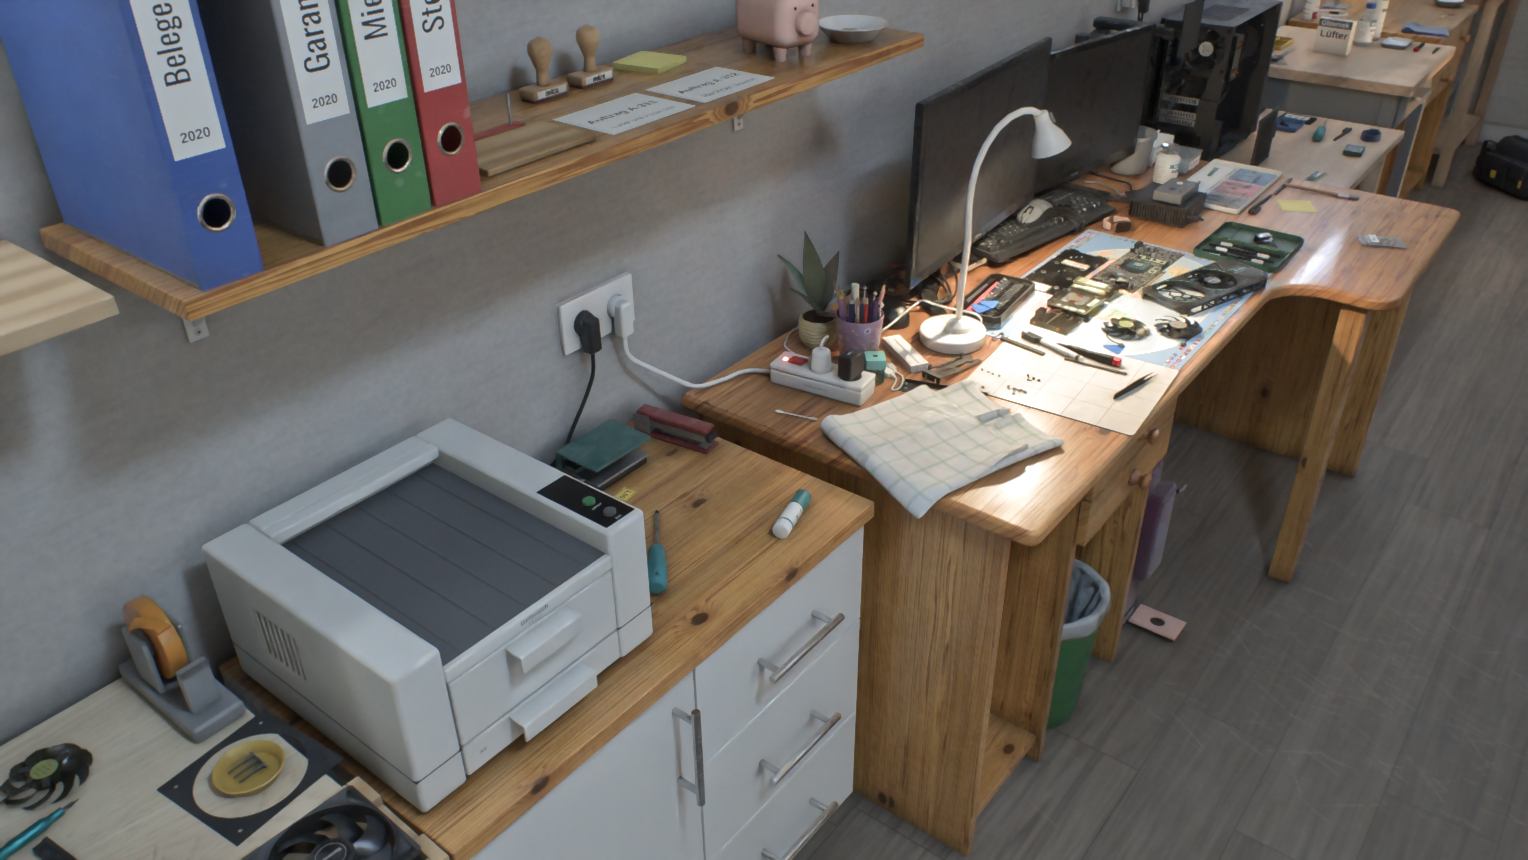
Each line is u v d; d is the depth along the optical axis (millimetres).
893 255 2481
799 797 1864
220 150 957
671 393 2010
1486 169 4820
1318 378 2952
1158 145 2891
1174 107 3342
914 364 1996
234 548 1299
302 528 1349
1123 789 2139
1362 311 2283
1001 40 2561
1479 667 2396
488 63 1481
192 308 975
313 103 1009
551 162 1263
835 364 1949
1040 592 2013
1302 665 2411
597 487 1725
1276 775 2161
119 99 929
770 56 1656
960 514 1662
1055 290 2272
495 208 1566
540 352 1722
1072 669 2177
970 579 1731
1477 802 2098
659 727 1452
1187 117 3195
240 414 1357
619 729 1351
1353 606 2568
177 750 1225
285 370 1387
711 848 1673
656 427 1858
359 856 1076
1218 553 2740
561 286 1713
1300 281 2298
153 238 1002
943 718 1901
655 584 1507
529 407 1740
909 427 1810
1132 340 2086
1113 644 2402
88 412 1214
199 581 1384
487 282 1596
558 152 1291
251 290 1013
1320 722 2273
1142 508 2219
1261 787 2137
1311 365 2949
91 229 1084
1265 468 3048
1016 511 1642
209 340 1297
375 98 1056
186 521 1345
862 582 1886
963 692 1844
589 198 1701
